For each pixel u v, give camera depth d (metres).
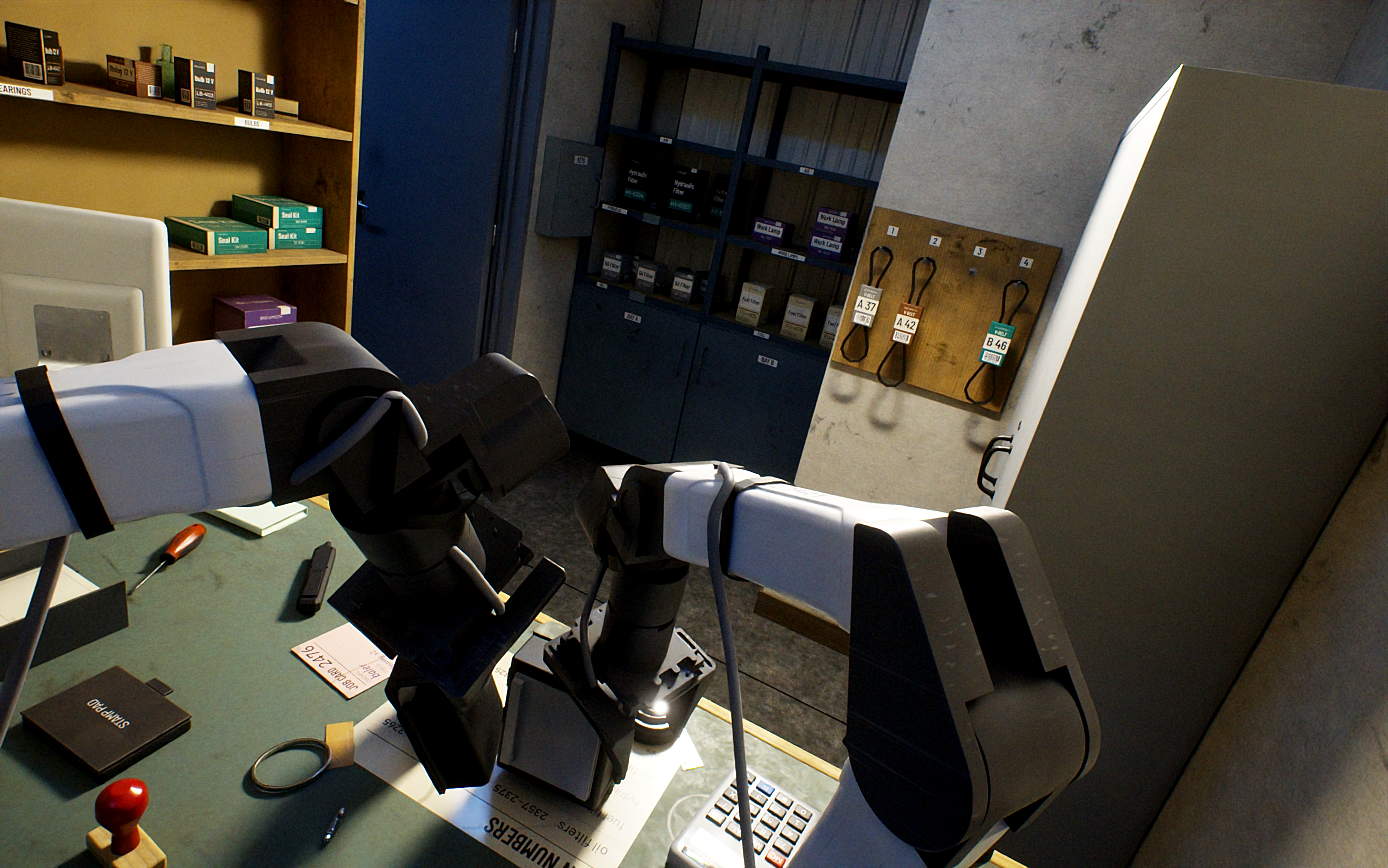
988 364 2.123
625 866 0.630
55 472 0.249
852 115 3.148
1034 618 0.307
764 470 3.227
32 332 0.854
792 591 0.368
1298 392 1.001
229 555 0.910
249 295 1.923
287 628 0.813
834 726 2.204
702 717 0.818
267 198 1.882
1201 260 1.015
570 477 3.409
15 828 0.556
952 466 2.252
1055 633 0.311
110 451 0.259
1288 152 0.948
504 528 0.467
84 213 0.840
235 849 0.575
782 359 3.071
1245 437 1.039
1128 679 1.183
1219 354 1.030
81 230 0.840
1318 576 0.997
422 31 2.973
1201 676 1.135
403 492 0.353
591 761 0.627
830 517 0.345
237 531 0.960
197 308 1.897
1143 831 1.228
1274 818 0.900
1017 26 1.918
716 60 2.927
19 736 0.626
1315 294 0.969
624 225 3.682
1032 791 0.280
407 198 3.211
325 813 0.619
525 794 0.676
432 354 3.347
